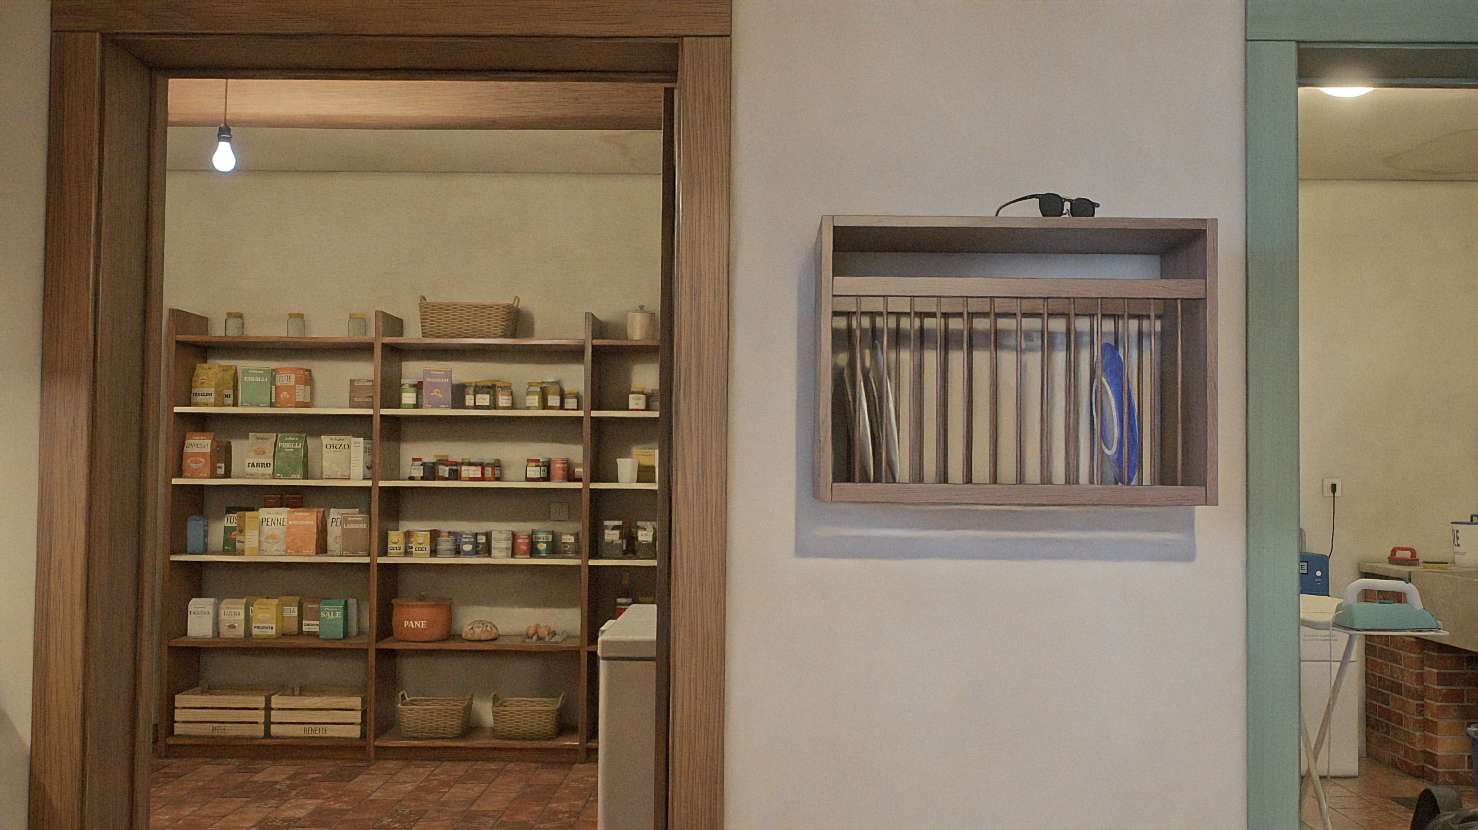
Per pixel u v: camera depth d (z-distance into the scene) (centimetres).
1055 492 213.0
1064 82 240.2
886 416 214.5
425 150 604.2
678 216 240.0
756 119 240.5
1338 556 639.2
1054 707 236.4
